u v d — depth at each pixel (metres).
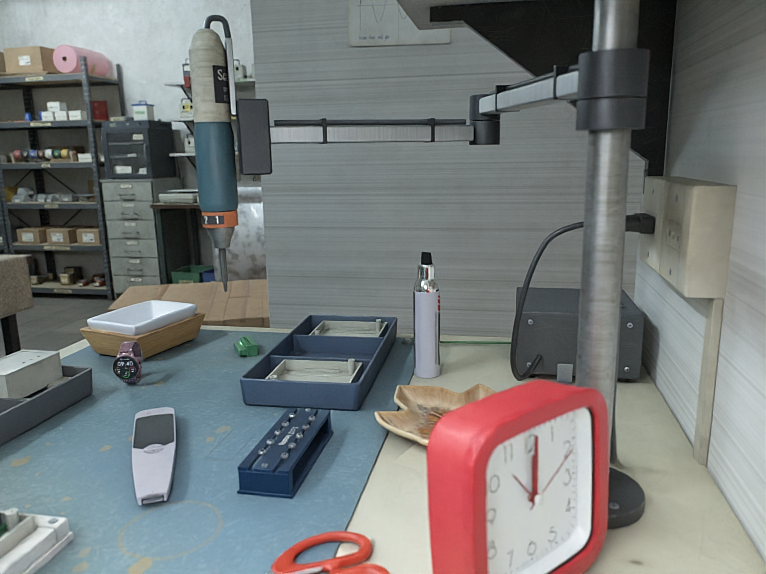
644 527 0.415
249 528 0.418
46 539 0.387
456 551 0.317
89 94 5.189
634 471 0.486
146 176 4.765
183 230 5.187
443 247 1.866
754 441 0.404
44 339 4.002
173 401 0.637
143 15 4.952
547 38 0.637
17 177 5.494
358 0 1.760
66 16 5.081
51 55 4.892
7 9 5.170
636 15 0.371
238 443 0.542
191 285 3.172
